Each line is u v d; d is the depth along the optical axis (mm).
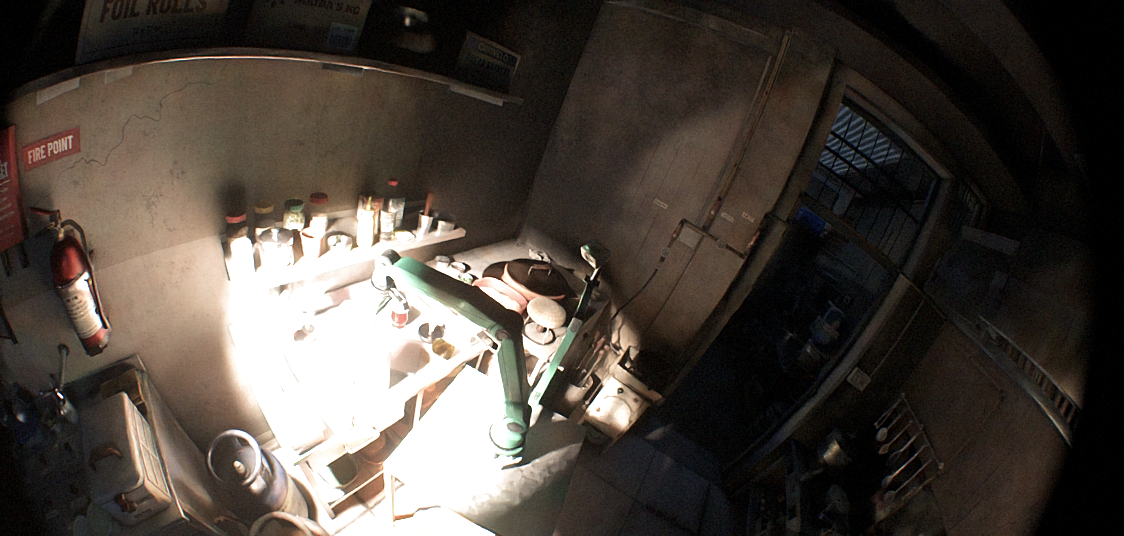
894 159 1537
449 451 956
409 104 1134
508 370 793
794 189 1400
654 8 1470
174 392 672
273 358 880
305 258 870
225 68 482
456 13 1010
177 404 690
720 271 1654
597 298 2029
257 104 638
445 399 1135
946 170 733
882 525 636
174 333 645
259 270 734
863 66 863
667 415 2657
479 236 2110
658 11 1466
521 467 996
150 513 230
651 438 2361
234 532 624
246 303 919
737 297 1732
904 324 1091
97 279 309
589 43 1788
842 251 2904
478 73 980
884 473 873
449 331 1509
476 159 1670
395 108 1092
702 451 2361
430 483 832
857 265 2413
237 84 544
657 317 1928
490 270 1932
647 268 2009
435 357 1337
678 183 1771
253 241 816
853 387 1352
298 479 1180
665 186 1818
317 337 1146
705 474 2135
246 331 943
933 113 615
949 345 774
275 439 1285
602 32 1719
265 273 737
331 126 912
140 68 239
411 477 824
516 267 1847
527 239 2442
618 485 1892
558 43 1600
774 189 1381
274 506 699
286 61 637
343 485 1082
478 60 942
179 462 506
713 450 2400
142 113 312
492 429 965
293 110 757
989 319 298
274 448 1239
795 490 1230
